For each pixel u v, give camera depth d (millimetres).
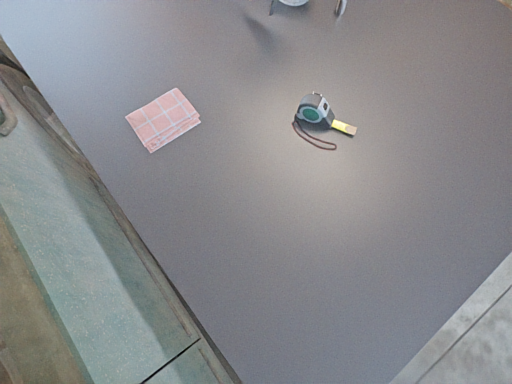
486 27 697
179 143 605
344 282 512
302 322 491
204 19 716
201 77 659
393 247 530
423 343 478
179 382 603
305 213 553
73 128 620
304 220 549
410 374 1183
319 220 548
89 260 616
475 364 1191
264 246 534
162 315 780
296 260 525
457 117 617
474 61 665
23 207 537
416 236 536
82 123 624
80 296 508
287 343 481
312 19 712
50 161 789
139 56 681
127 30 707
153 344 620
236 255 529
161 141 603
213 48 686
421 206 554
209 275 519
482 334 1227
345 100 634
